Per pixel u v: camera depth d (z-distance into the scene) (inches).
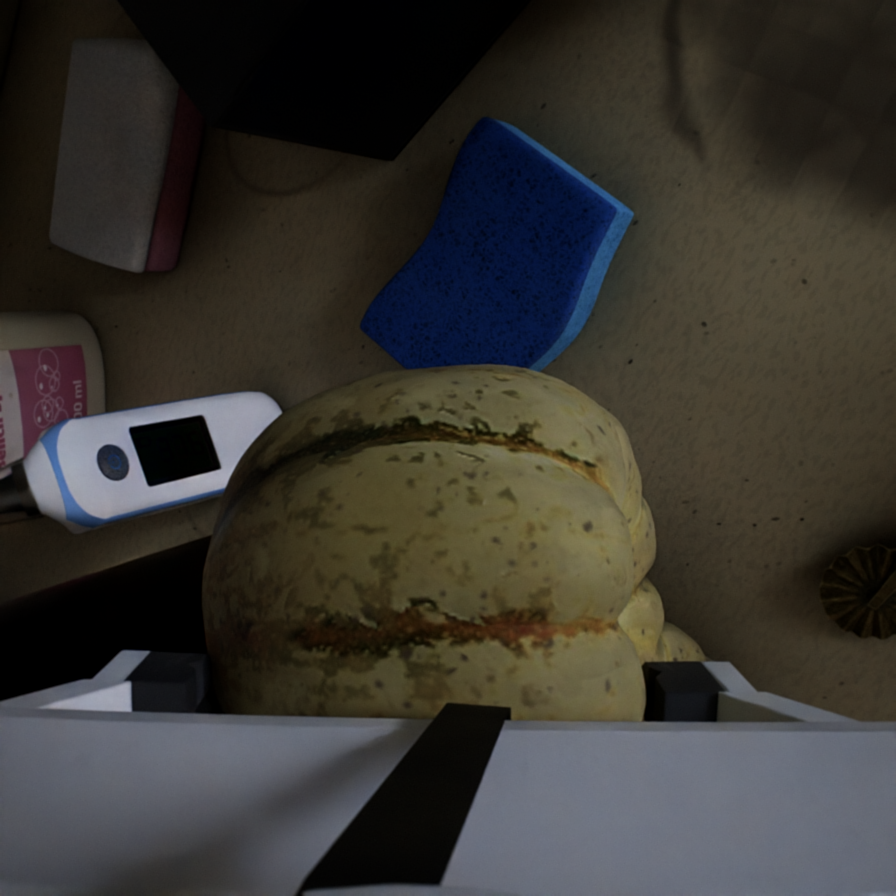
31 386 17.95
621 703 5.21
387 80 13.32
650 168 13.37
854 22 11.75
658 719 5.68
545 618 5.18
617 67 13.39
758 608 13.53
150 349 18.89
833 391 12.59
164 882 2.84
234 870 2.92
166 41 11.91
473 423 5.74
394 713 5.04
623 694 5.23
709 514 13.69
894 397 12.21
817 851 3.09
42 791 3.37
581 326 14.04
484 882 2.90
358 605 5.21
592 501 5.42
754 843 3.15
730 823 3.28
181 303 18.28
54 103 19.28
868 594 12.45
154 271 18.52
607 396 14.21
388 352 14.79
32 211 20.10
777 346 12.87
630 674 5.34
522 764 3.72
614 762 3.75
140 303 18.84
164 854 3.00
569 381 14.48
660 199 13.37
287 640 5.40
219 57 11.51
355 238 16.04
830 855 3.07
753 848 3.11
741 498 13.42
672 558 14.07
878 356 12.24
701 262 13.21
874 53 11.70
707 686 5.62
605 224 12.80
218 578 6.03
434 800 2.70
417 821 2.49
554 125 13.99
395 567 5.18
